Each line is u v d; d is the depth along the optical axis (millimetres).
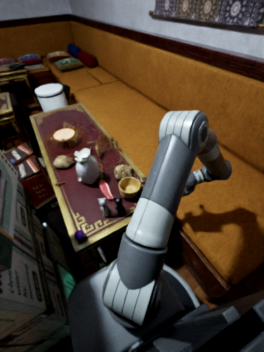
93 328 442
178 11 1332
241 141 1218
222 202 1037
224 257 834
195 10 1218
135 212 398
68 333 926
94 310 466
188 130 367
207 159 559
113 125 1657
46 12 3145
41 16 3106
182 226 973
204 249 874
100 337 430
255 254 837
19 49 3192
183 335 192
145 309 341
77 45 3439
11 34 3023
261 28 939
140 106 1895
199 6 1184
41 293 536
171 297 479
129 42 1907
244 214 980
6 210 424
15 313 426
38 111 2870
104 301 370
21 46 3180
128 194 832
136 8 1760
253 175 1171
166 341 201
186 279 1165
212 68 1203
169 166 377
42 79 3081
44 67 3006
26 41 3172
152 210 369
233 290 1114
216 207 1016
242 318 209
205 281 1012
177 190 377
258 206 1011
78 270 1220
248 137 1163
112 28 2120
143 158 1327
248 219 959
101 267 1073
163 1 1417
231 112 1198
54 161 1054
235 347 252
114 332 435
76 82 2454
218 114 1292
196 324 189
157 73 1702
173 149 380
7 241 388
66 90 2041
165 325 438
